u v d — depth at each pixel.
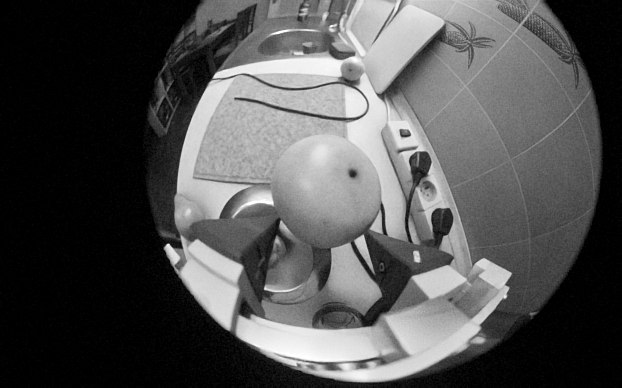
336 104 0.295
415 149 0.290
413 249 0.060
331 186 0.054
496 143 0.175
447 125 0.264
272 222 0.059
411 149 0.282
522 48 0.083
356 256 0.178
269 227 0.052
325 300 0.124
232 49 0.684
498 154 0.173
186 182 0.089
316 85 0.294
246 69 0.249
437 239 0.180
